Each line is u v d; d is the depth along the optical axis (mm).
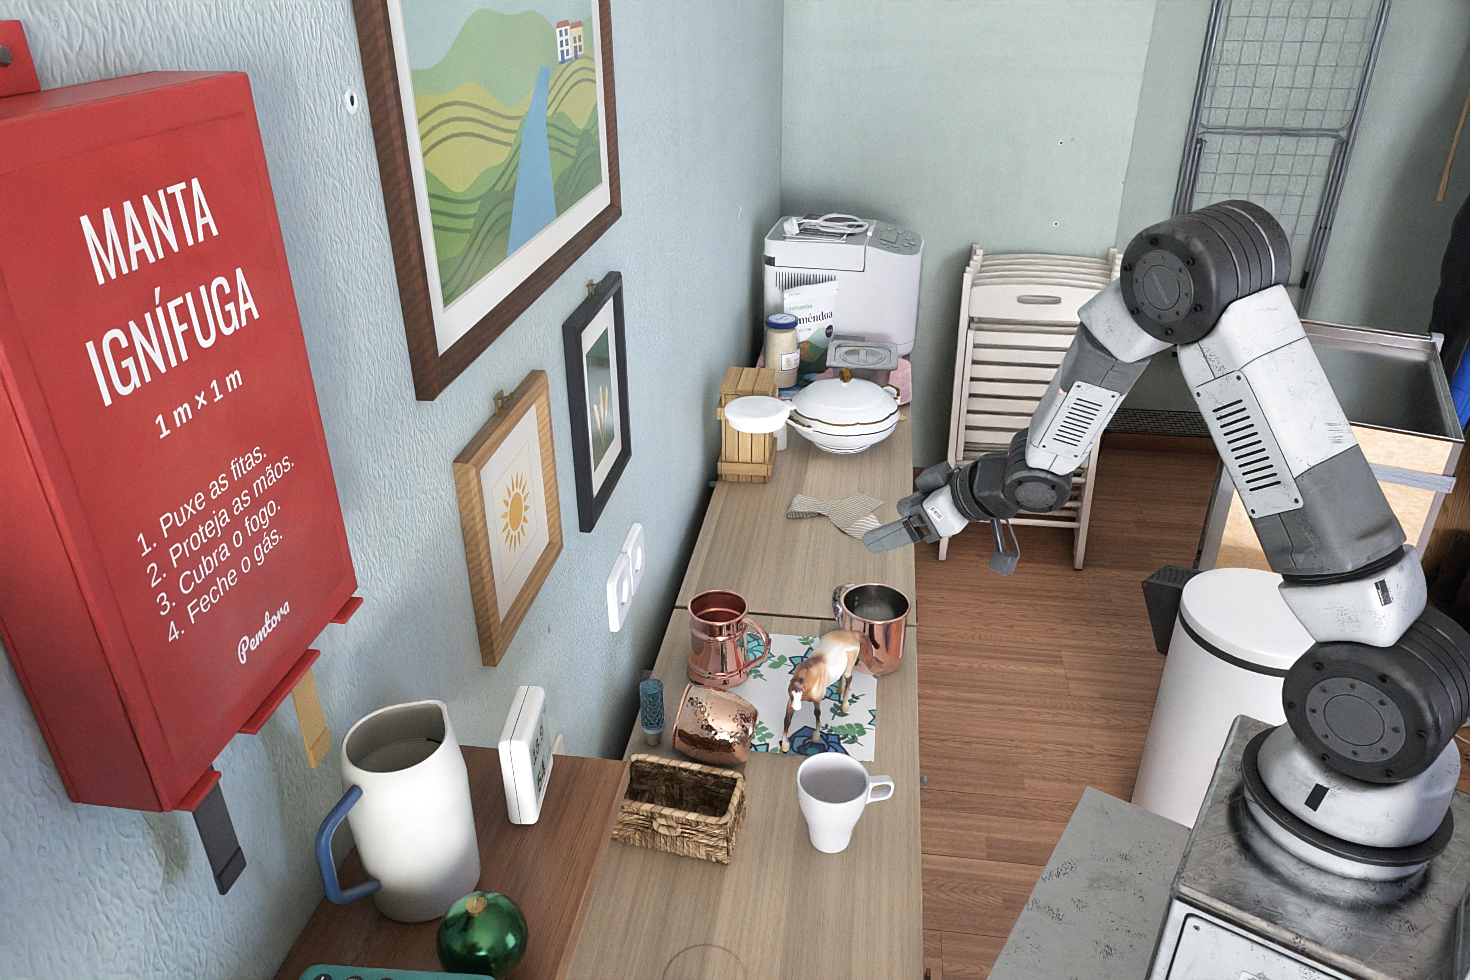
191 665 426
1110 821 1191
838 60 3017
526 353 955
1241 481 823
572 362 1073
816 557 1785
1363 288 3516
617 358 1259
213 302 426
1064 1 2862
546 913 626
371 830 579
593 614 1257
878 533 1220
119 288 372
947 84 3006
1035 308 2929
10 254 324
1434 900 802
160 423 398
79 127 349
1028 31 2910
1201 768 1984
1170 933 841
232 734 458
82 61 407
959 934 1993
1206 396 825
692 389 1853
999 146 3068
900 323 2553
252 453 460
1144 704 2595
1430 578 3063
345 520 640
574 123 1032
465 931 558
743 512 1928
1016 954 1035
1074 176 3078
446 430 785
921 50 2973
